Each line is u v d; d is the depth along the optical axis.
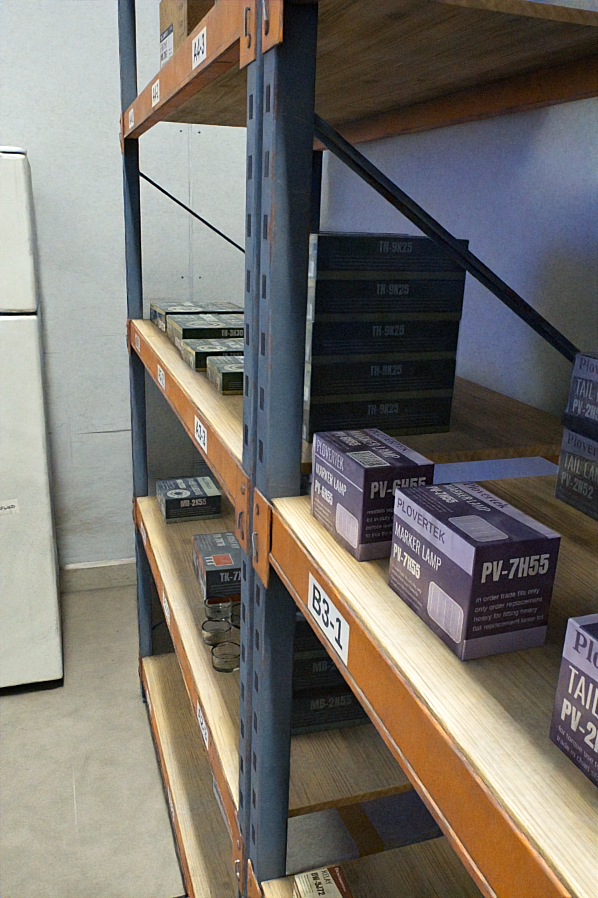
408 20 0.753
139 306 1.785
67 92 2.234
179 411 1.144
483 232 1.223
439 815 0.389
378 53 0.909
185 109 1.466
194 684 1.177
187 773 1.644
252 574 0.768
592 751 0.345
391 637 0.464
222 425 0.915
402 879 0.833
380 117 1.427
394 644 0.456
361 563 0.562
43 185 2.289
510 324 1.168
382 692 0.456
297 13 0.570
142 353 1.572
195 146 2.395
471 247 1.261
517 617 0.444
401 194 0.667
